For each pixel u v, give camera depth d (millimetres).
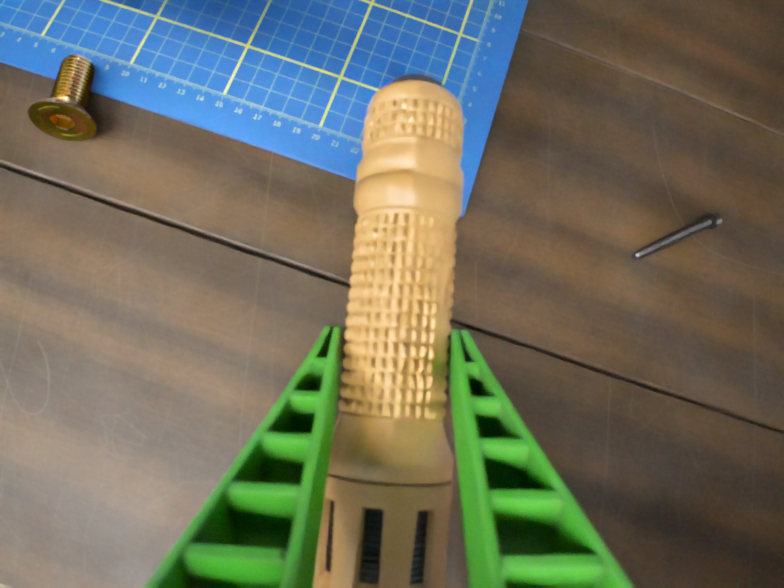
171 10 282
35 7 273
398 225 138
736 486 264
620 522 253
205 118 270
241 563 81
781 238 301
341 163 274
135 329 246
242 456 100
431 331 136
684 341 278
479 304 269
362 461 125
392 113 144
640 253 281
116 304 248
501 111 296
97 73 269
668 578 249
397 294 134
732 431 270
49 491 226
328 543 131
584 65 310
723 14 334
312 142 274
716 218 288
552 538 98
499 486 110
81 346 241
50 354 239
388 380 131
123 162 263
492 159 288
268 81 279
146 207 260
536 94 301
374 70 288
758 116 319
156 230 258
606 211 290
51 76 266
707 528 257
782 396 278
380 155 142
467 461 107
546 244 281
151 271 253
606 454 260
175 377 244
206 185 266
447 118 146
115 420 236
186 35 280
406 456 126
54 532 222
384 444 126
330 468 131
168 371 244
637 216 291
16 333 239
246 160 271
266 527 97
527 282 275
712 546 255
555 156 293
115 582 221
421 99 143
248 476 101
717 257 292
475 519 95
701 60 323
